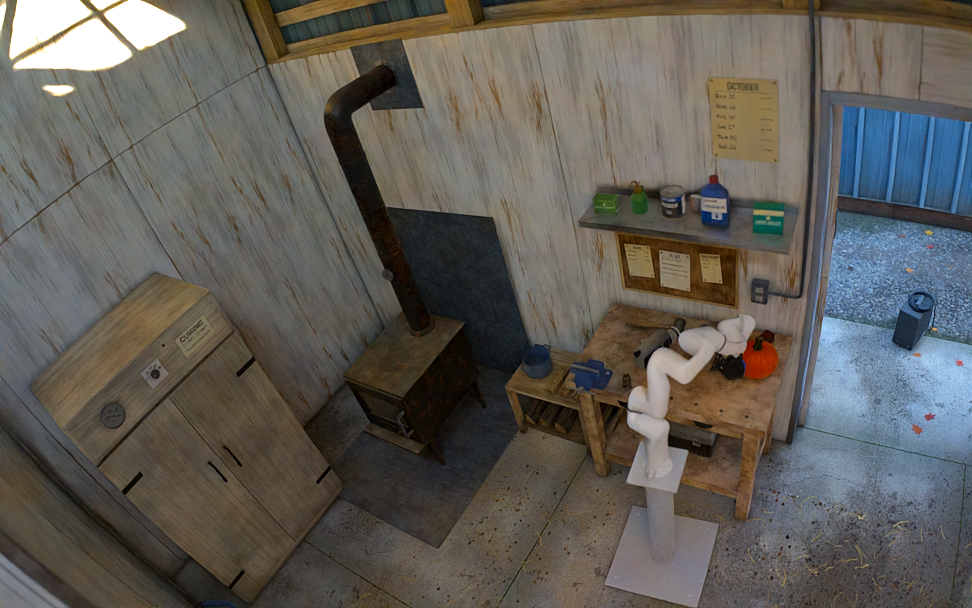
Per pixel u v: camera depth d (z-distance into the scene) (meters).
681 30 2.082
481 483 3.585
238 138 3.467
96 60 2.579
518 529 3.274
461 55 2.715
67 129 2.540
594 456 3.311
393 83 3.035
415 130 3.218
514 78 2.649
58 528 1.650
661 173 2.566
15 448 2.171
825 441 3.147
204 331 2.769
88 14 2.459
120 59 2.697
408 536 3.407
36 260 2.532
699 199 2.443
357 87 2.841
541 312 3.673
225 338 3.056
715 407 2.526
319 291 4.271
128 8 2.646
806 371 3.075
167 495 2.670
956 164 3.858
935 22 1.506
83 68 2.529
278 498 3.308
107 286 2.915
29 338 2.553
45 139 2.447
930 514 2.572
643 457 2.455
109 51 2.629
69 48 2.427
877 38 1.675
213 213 3.425
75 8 2.384
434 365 3.486
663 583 2.786
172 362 2.641
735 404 2.507
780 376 2.552
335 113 2.771
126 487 2.465
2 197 2.306
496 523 3.340
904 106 1.762
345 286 4.482
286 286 4.009
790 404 3.015
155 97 2.937
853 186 4.562
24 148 2.357
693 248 2.727
